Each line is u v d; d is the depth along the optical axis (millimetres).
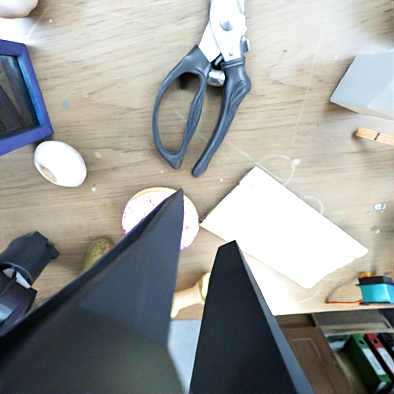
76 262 358
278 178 276
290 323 1600
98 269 58
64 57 211
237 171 271
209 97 228
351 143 252
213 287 89
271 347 64
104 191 288
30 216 310
